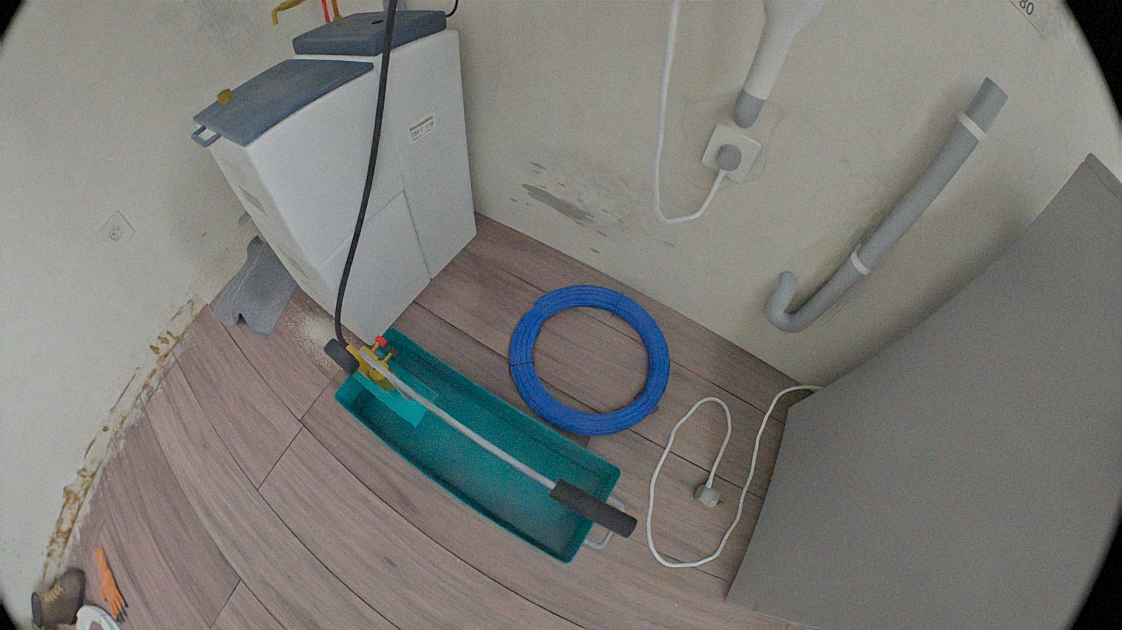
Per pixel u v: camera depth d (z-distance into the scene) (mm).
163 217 549
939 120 231
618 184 687
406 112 510
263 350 736
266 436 628
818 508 435
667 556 584
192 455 564
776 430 716
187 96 456
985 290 232
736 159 473
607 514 402
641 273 847
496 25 521
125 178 399
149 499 468
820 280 559
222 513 514
